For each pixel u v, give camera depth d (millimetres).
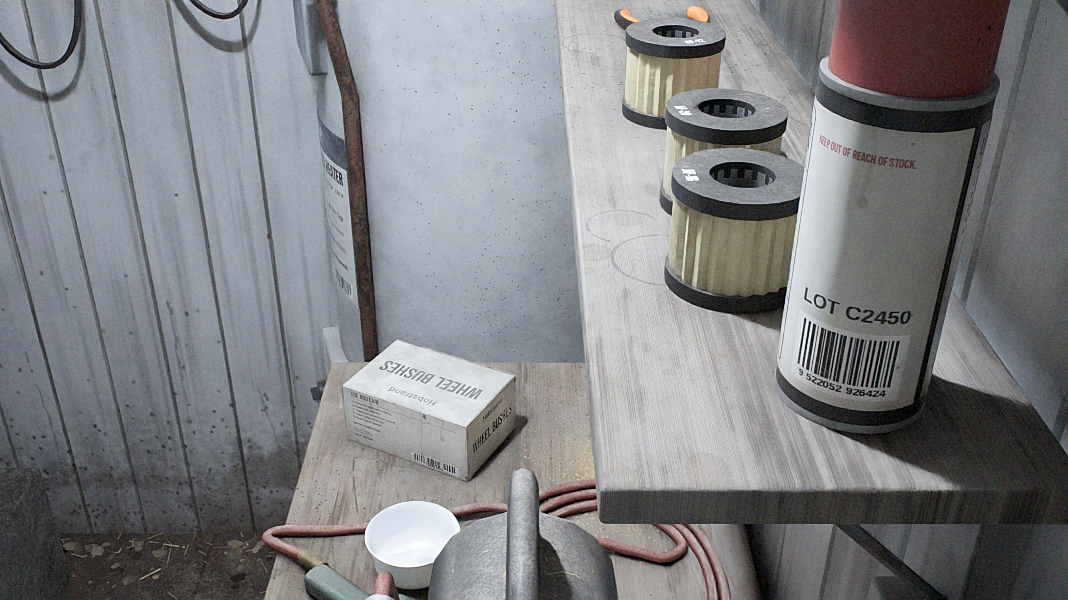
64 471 2278
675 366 504
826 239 428
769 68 895
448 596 575
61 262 2025
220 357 2136
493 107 1306
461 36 1262
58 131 1893
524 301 1451
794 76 877
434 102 1308
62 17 1791
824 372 452
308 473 1160
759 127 604
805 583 923
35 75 1841
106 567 2276
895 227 410
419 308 1468
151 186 1948
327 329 1729
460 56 1274
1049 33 498
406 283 1456
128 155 1917
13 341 2113
